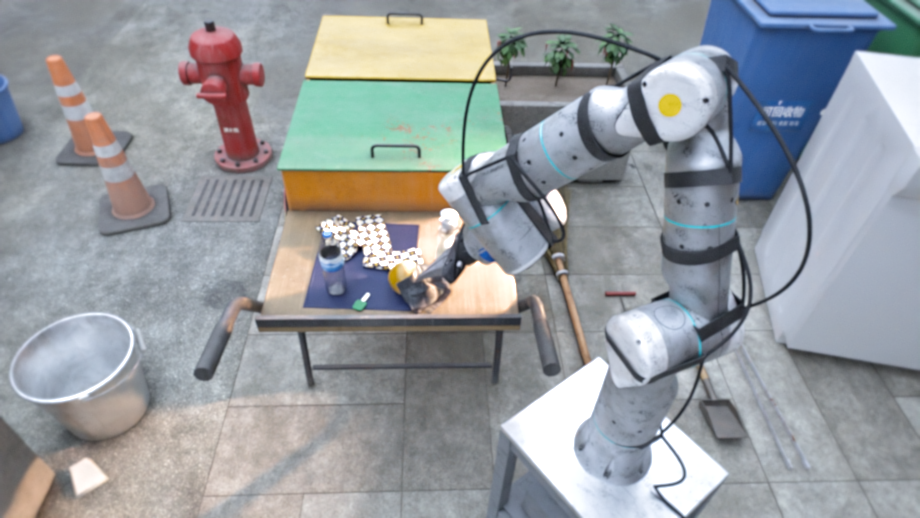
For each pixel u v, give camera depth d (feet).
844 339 6.668
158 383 6.469
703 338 3.084
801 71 7.593
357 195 5.143
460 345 7.010
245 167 9.112
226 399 6.365
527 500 4.779
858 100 6.237
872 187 5.702
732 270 8.116
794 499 5.859
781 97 7.864
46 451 5.873
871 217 5.633
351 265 4.769
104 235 8.061
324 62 6.229
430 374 6.703
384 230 5.072
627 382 3.208
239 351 6.811
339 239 4.951
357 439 6.102
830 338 6.697
